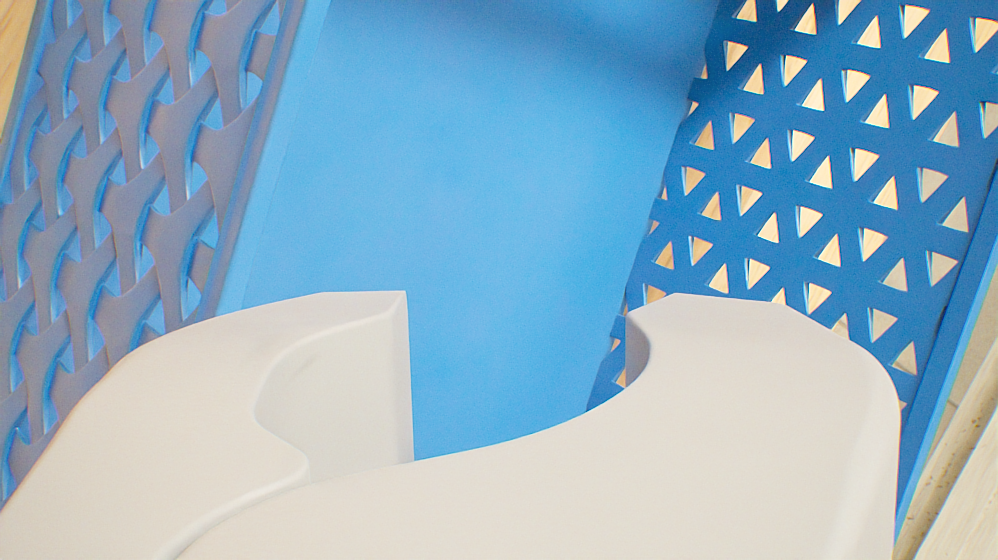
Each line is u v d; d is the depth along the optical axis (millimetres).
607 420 145
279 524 127
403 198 414
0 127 353
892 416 148
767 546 122
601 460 137
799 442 139
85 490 133
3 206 351
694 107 474
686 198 458
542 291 452
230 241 265
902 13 414
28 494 133
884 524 142
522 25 420
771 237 511
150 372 159
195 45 290
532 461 137
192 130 284
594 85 440
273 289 399
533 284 449
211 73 283
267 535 125
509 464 136
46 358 318
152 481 135
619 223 461
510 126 428
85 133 322
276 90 261
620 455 138
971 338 2157
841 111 423
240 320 184
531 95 429
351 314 188
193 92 286
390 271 419
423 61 405
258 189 262
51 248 325
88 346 306
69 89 335
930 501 2159
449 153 418
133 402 151
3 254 345
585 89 439
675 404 148
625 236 464
